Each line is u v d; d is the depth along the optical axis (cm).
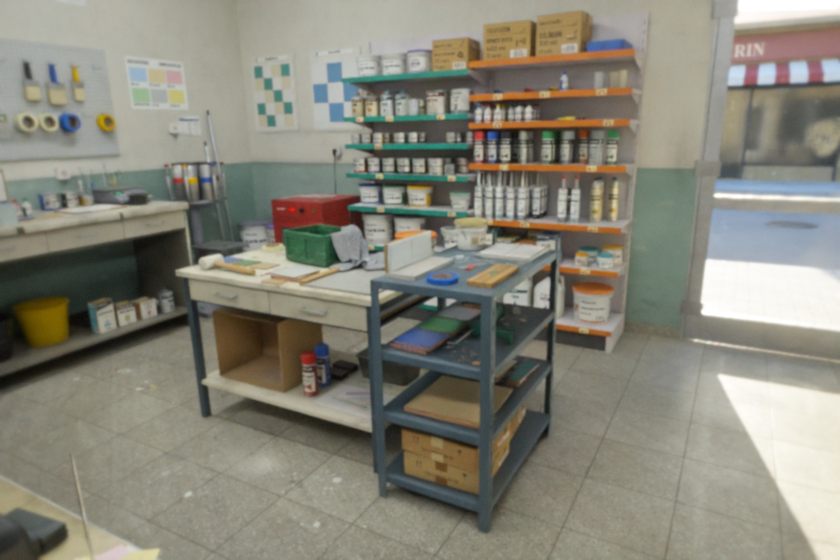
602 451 243.9
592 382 309.6
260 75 484.2
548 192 385.3
